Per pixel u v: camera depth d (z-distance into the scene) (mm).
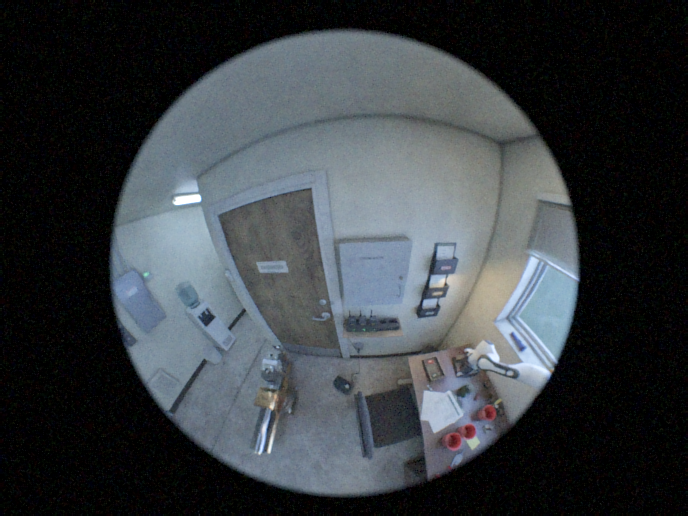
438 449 233
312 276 969
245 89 167
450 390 548
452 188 592
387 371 1331
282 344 1592
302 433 700
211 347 1340
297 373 1372
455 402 458
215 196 711
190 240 1302
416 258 832
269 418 644
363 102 357
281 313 1228
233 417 675
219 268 1898
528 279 419
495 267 655
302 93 271
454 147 471
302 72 170
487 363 374
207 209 762
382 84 239
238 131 380
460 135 422
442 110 312
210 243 1697
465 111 257
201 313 1291
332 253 851
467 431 249
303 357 1601
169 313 876
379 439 478
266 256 924
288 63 123
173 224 989
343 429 759
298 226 800
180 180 501
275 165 623
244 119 316
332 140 550
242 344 1704
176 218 1023
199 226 1448
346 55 121
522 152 239
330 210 741
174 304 979
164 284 867
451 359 762
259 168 629
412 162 566
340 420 850
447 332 1220
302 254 890
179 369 745
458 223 684
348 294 908
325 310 1131
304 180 652
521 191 348
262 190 684
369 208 717
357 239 794
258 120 361
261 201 732
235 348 1608
